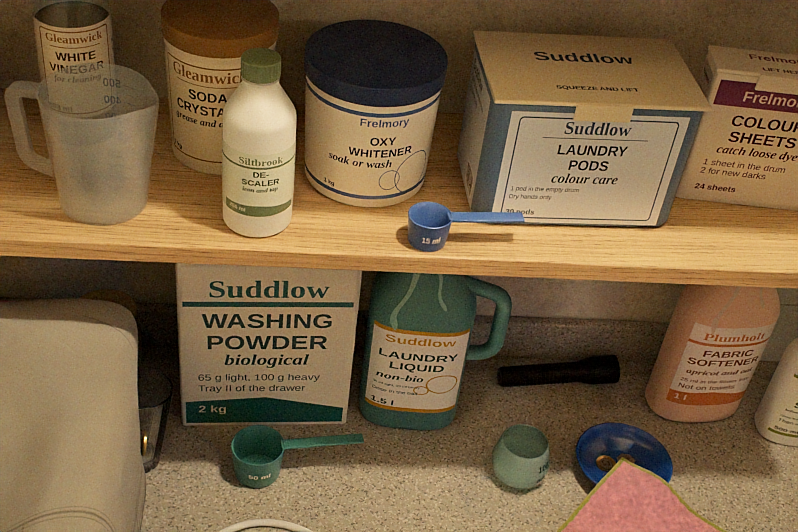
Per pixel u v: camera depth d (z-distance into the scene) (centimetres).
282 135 89.3
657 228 102.1
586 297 133.3
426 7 107.2
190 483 117.7
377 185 98.5
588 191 98.2
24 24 106.6
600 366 133.0
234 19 95.5
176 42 93.9
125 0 105.4
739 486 124.3
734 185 104.8
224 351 116.7
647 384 133.1
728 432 130.7
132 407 96.4
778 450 129.2
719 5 108.4
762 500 123.0
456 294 114.3
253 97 87.7
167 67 97.7
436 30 108.9
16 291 129.0
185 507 115.2
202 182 101.3
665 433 129.7
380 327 116.6
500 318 118.9
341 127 94.9
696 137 101.7
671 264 98.0
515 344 135.9
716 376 125.8
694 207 105.3
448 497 119.3
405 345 117.2
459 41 109.8
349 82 91.8
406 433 126.0
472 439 126.2
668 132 94.6
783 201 105.6
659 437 129.1
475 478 121.7
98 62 98.7
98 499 86.3
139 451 100.5
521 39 100.0
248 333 115.3
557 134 93.9
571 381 133.5
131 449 94.9
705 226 103.0
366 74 93.1
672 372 126.7
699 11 108.7
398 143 95.9
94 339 99.3
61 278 127.9
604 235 100.5
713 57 98.5
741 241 101.6
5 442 94.2
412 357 118.4
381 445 124.3
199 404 121.7
